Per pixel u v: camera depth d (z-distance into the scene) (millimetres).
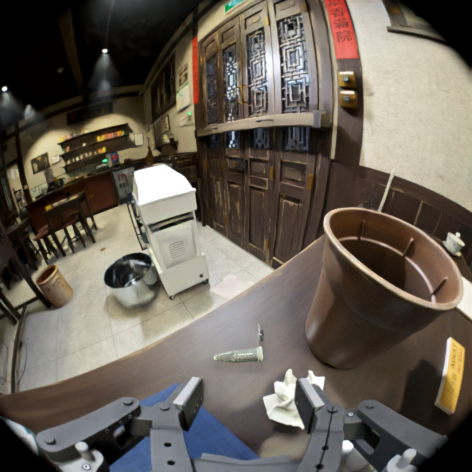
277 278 299
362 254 193
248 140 1111
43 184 2119
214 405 127
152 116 2671
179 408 56
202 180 1898
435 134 252
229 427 105
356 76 392
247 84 866
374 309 84
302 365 163
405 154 415
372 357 110
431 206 389
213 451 78
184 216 956
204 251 1718
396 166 474
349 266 99
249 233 1548
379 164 539
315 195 882
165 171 964
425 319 57
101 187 2867
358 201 699
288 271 313
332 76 477
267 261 1474
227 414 118
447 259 80
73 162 2391
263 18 431
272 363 170
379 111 416
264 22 454
